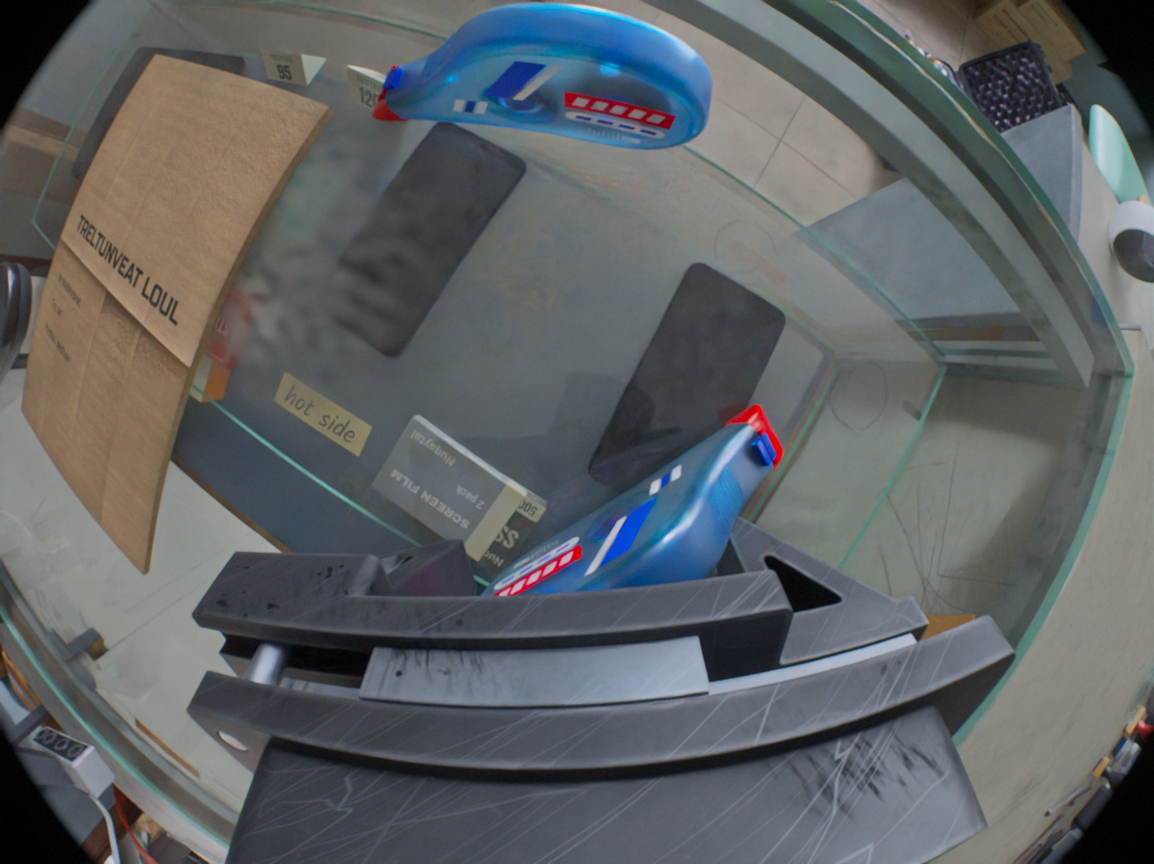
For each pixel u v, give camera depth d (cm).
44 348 10.8
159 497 12.1
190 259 10.8
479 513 29.5
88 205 10.1
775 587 5.4
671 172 28.0
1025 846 22.5
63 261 10.3
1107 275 21.8
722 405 29.3
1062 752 17.7
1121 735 21.0
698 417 29.4
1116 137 50.3
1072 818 25.2
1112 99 62.2
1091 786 23.0
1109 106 67.2
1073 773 19.6
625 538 9.5
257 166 10.6
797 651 7.0
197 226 10.7
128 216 10.4
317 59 24.7
